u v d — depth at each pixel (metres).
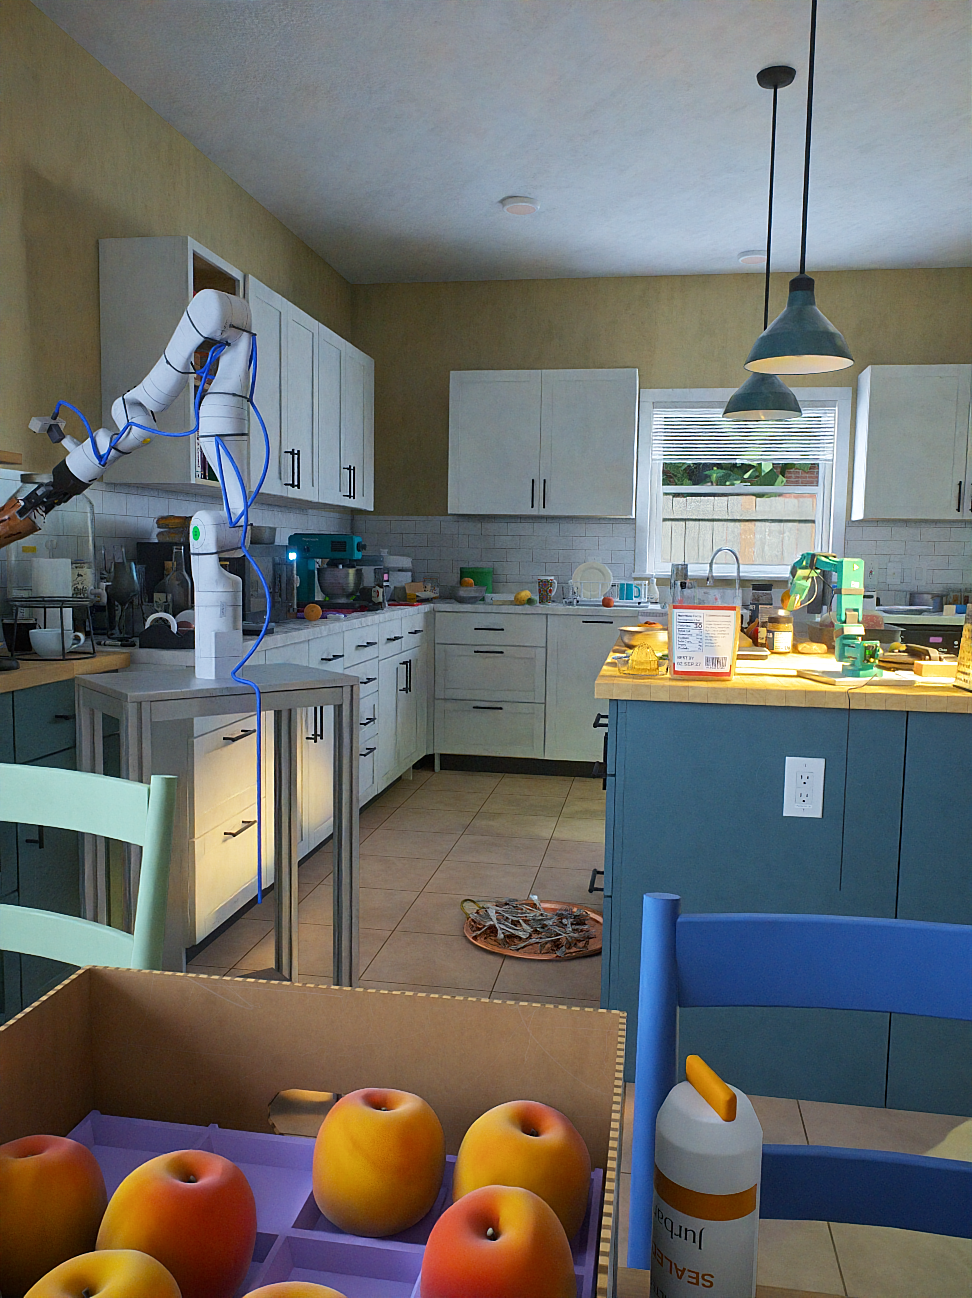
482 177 4.202
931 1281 1.673
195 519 1.982
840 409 5.518
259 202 4.550
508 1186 0.494
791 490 5.670
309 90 3.433
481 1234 0.444
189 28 3.037
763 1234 1.782
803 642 3.080
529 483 5.518
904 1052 2.180
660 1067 0.687
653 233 4.894
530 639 5.303
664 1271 0.515
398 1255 0.497
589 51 3.135
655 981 0.692
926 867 2.137
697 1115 0.505
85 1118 0.608
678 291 5.616
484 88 3.397
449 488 5.594
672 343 5.647
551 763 5.437
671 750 2.204
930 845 2.132
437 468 5.930
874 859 2.153
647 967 0.697
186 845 2.722
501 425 5.523
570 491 5.494
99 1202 0.488
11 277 2.856
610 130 3.716
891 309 5.443
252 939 3.091
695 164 4.024
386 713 4.645
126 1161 0.588
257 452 3.805
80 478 2.138
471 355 5.838
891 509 5.222
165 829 1.040
